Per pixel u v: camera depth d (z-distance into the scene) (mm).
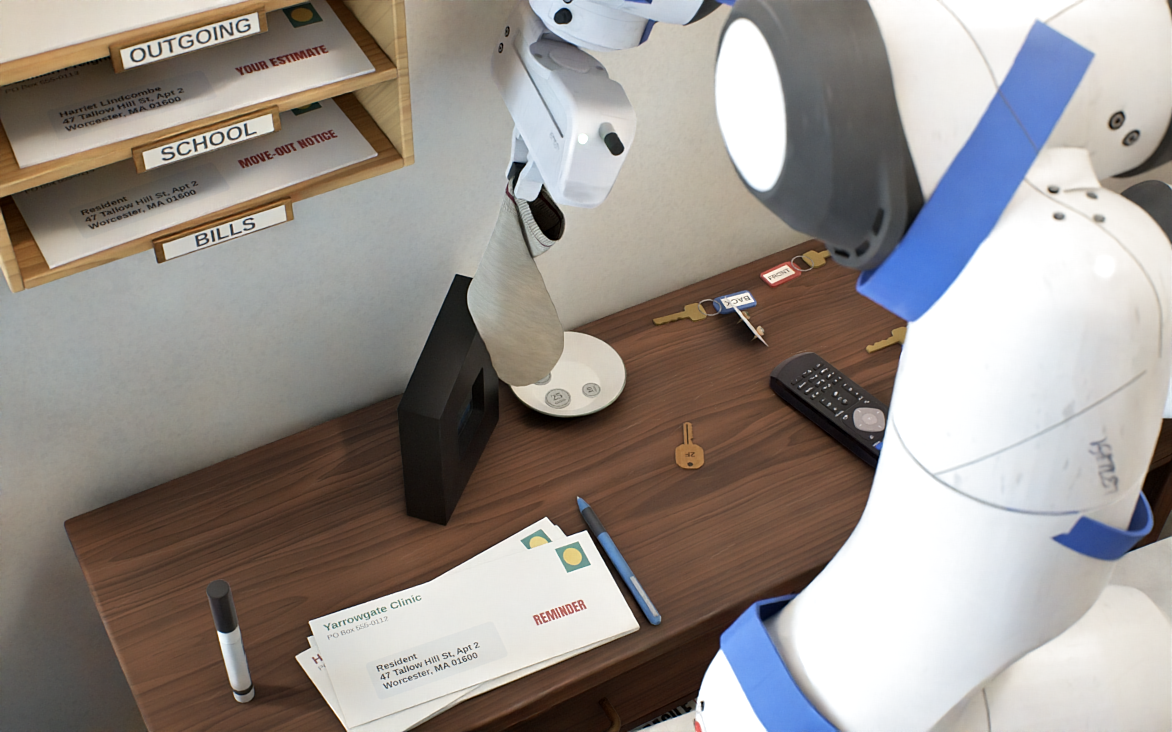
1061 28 578
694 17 965
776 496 1323
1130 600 763
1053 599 639
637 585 1238
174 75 1020
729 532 1294
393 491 1314
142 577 1242
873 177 570
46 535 1332
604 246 1463
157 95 1003
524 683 1183
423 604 1223
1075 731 723
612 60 1311
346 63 1034
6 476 1264
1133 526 675
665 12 962
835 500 1322
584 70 1104
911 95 565
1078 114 586
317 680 1172
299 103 1013
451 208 1328
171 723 1148
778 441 1368
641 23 1065
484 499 1311
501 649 1195
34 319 1175
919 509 636
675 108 1390
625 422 1379
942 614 654
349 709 1153
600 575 1248
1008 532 614
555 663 1195
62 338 1201
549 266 1442
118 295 1202
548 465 1340
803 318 1481
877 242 585
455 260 1372
